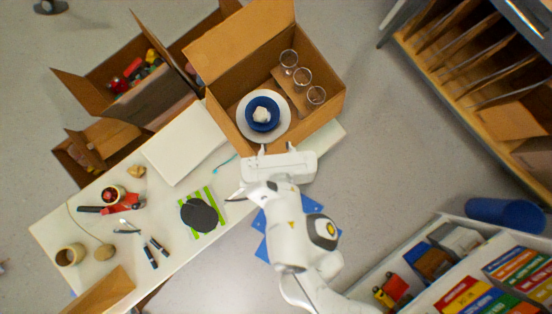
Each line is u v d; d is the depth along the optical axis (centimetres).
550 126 141.0
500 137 156.6
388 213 179.6
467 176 181.7
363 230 178.7
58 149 160.6
